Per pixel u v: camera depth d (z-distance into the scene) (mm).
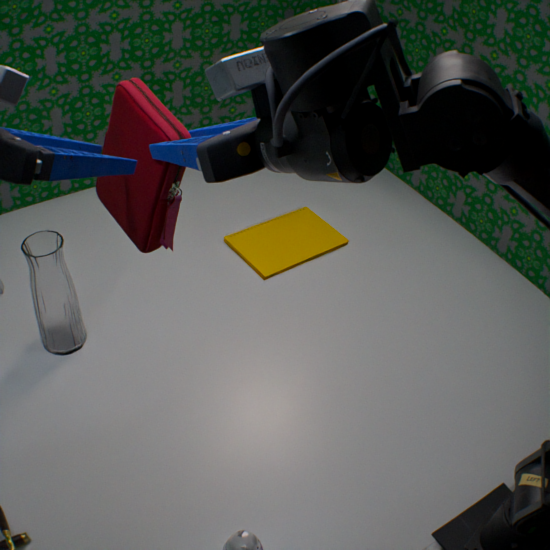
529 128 335
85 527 708
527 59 982
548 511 538
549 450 583
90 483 763
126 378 914
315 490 783
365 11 317
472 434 864
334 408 895
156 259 1142
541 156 339
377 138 383
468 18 1068
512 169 345
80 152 484
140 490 763
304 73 340
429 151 345
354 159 371
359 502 770
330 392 919
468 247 1234
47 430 822
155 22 1162
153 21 1159
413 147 346
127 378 914
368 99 382
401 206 1337
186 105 1334
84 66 1139
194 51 1257
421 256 1199
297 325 1028
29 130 1156
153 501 752
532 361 986
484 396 923
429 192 1355
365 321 1045
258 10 1272
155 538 709
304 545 717
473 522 696
